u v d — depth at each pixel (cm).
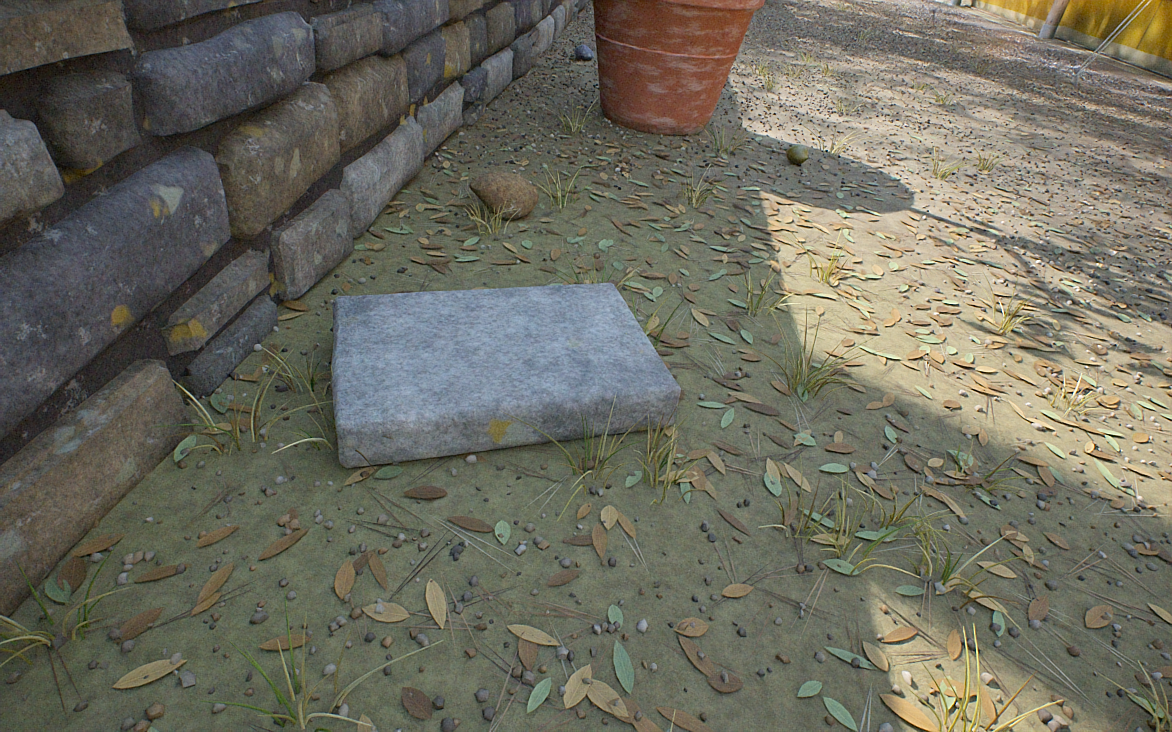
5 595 58.9
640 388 87.0
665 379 89.4
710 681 62.9
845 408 101.0
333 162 107.3
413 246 128.1
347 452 77.0
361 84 115.7
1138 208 206.2
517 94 226.7
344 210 116.7
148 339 77.3
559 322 97.9
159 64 69.8
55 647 57.9
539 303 101.6
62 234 61.5
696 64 194.3
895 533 81.3
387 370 83.8
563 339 94.3
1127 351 127.2
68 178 63.1
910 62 391.9
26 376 58.3
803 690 63.2
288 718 54.8
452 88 176.6
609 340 95.5
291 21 93.0
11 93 56.2
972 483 90.5
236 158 84.5
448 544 72.3
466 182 158.0
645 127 208.1
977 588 70.5
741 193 173.9
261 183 88.1
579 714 58.7
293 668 56.9
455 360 87.2
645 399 87.2
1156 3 504.7
